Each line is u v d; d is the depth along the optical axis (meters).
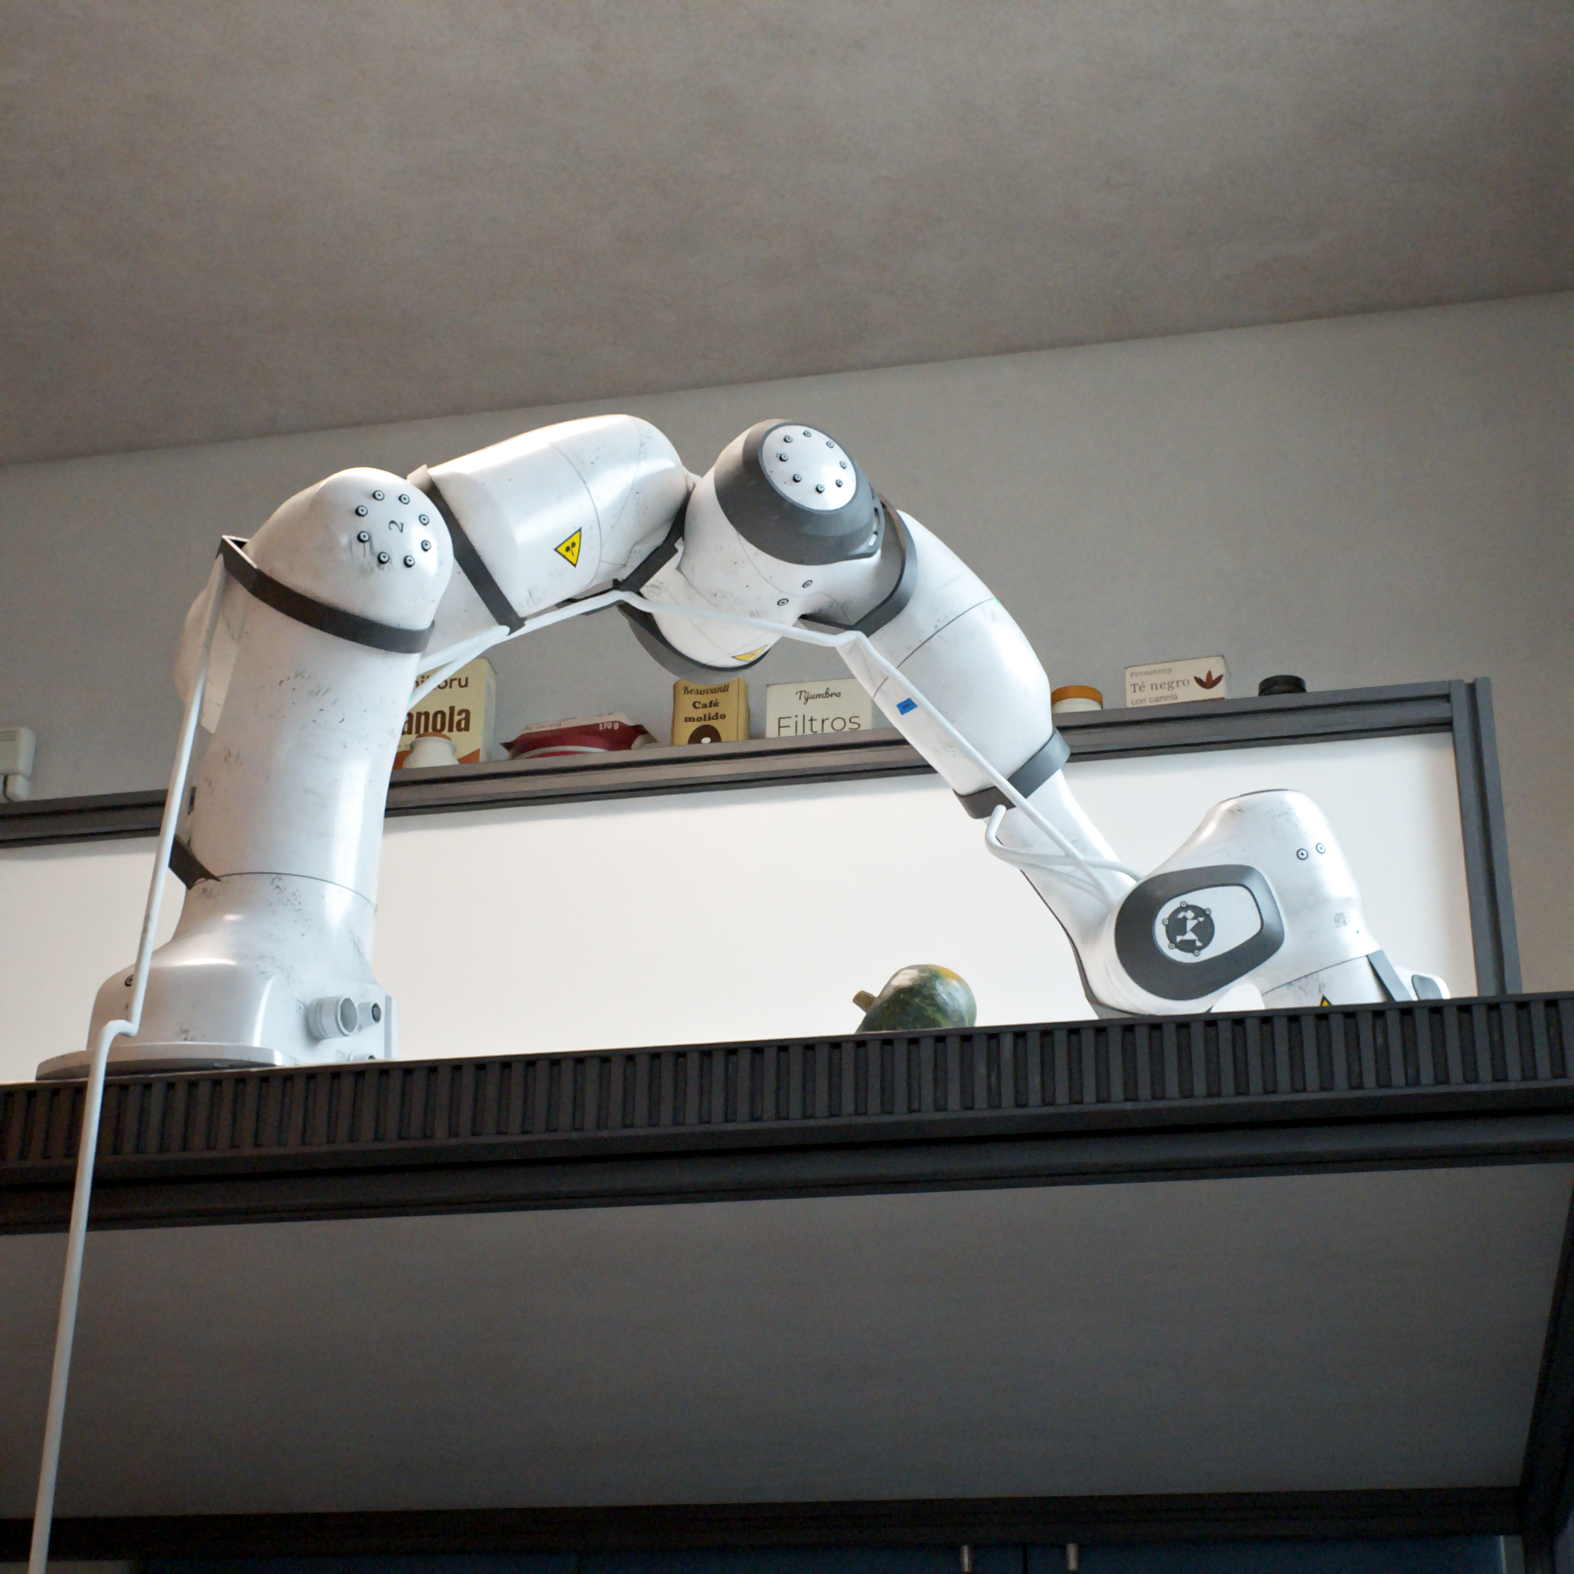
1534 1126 1.185
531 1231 1.508
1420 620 3.367
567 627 3.645
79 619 3.835
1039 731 1.812
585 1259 1.569
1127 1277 1.594
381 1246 1.545
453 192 3.335
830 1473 2.287
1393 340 3.533
